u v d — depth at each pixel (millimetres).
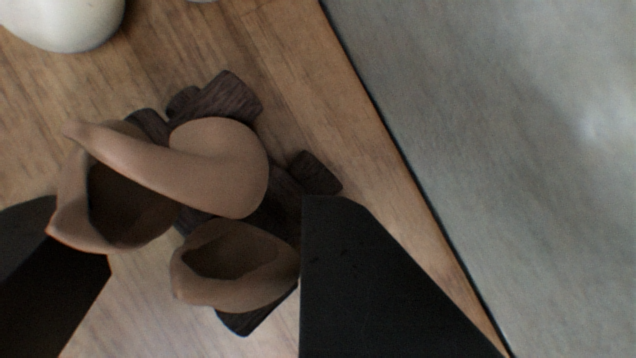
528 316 124
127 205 105
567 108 64
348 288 70
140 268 147
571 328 102
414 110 125
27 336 77
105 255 105
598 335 92
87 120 146
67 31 118
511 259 114
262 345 150
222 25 149
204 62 149
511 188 94
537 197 85
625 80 53
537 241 95
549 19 59
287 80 151
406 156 157
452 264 154
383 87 141
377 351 59
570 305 96
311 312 65
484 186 106
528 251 102
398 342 60
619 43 51
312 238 83
